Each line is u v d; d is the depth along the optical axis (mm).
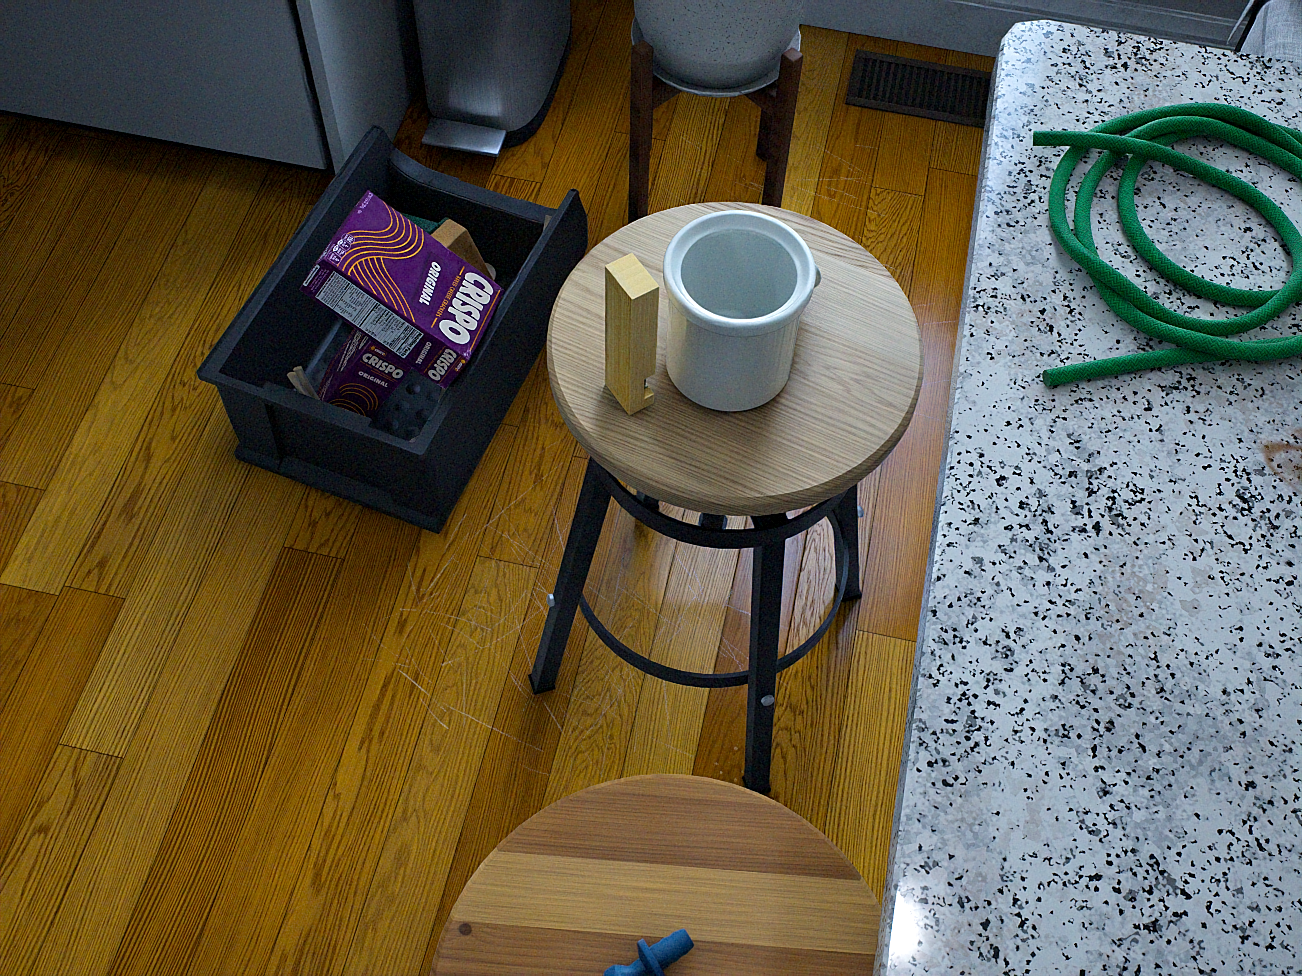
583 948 1005
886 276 1317
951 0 2295
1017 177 976
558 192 2181
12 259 2077
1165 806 745
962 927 708
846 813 1683
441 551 1848
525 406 1972
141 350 2000
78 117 2053
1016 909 714
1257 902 720
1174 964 702
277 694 1737
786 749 1722
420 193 2048
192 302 2047
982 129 2282
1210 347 881
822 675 1775
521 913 1017
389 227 1746
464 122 2188
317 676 1751
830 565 1857
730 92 1875
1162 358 886
